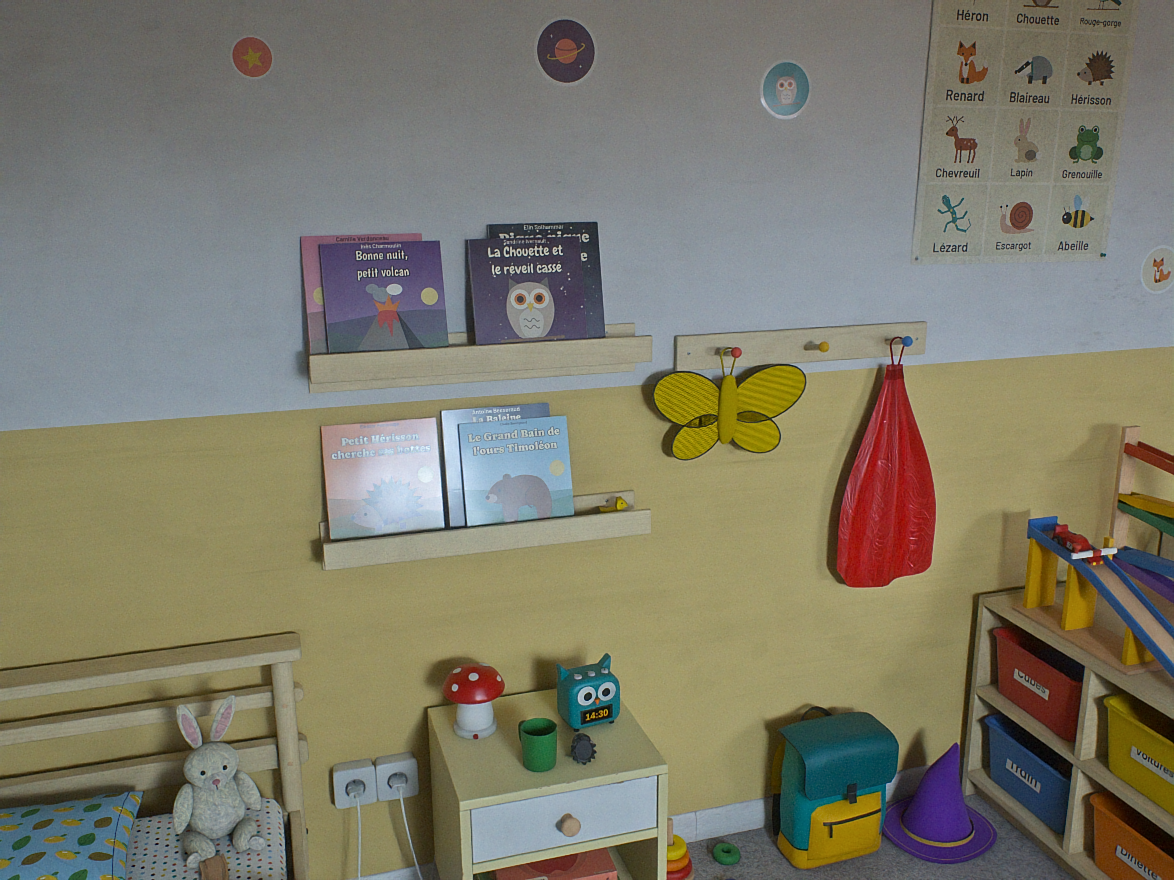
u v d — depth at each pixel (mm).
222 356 1875
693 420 2118
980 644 2488
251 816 1904
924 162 2189
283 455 1948
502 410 2041
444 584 2103
